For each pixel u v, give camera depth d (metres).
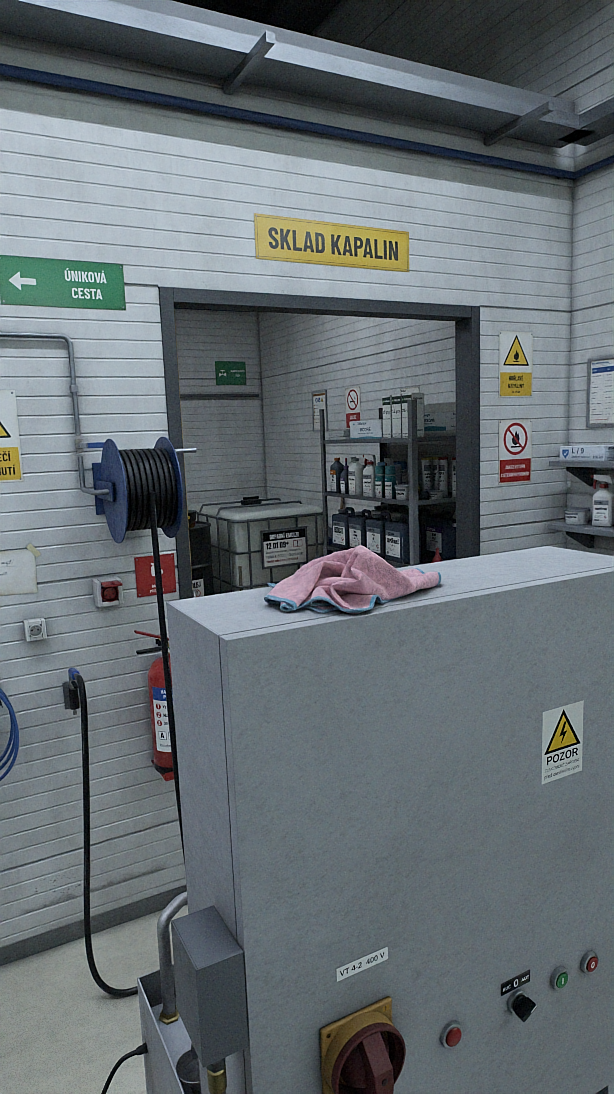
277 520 5.414
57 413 2.363
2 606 2.359
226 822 0.749
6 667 2.386
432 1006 0.882
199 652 0.768
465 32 3.797
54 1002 2.324
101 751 2.575
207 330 6.253
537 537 3.465
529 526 3.431
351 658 0.760
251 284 2.624
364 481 4.288
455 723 0.842
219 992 0.732
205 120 2.472
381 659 0.779
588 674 0.942
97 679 2.538
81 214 2.322
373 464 4.348
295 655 0.727
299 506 5.611
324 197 2.718
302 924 0.773
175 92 2.414
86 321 2.372
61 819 2.537
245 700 0.707
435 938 0.870
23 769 2.453
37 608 2.409
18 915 2.507
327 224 2.735
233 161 2.536
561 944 0.984
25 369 2.301
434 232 2.970
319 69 2.411
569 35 3.227
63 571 2.434
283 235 2.657
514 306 3.220
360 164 2.772
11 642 2.386
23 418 2.316
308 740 0.748
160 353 2.498
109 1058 2.104
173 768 2.353
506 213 3.134
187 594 2.649
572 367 3.411
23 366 2.297
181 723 0.862
